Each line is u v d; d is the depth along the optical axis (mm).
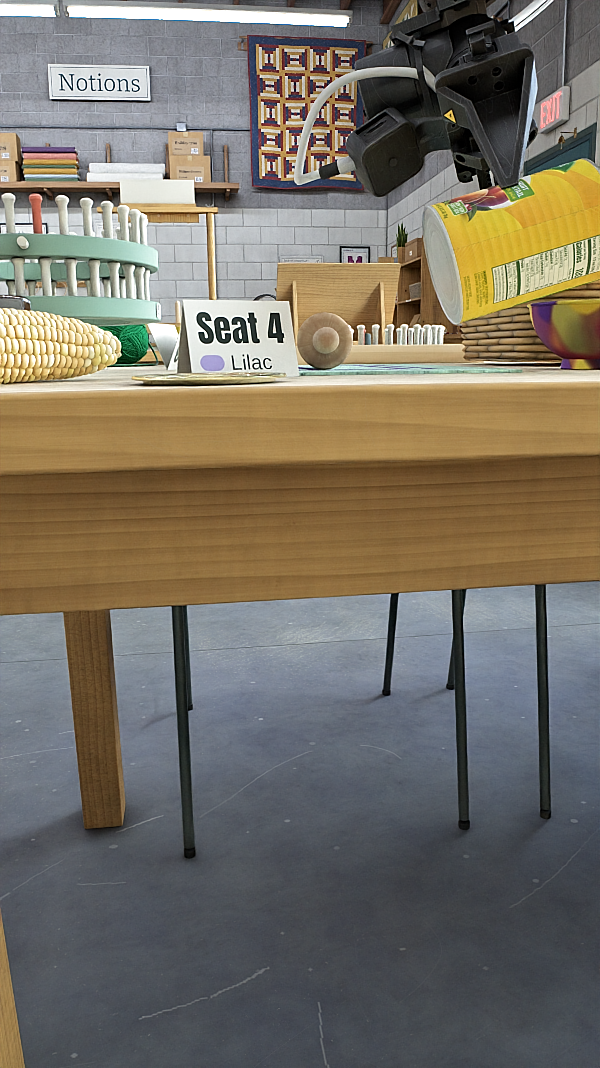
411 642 2025
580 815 1254
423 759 1441
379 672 1839
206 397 335
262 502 409
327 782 1368
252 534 412
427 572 432
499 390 353
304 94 8419
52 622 2211
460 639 1215
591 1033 841
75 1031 855
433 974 933
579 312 567
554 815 1256
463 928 1009
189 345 453
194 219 2800
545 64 4899
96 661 1173
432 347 973
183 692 1157
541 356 713
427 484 420
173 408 334
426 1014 874
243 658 1935
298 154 567
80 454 333
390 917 1033
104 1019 872
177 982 926
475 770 1399
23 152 7970
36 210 556
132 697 1720
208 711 1649
